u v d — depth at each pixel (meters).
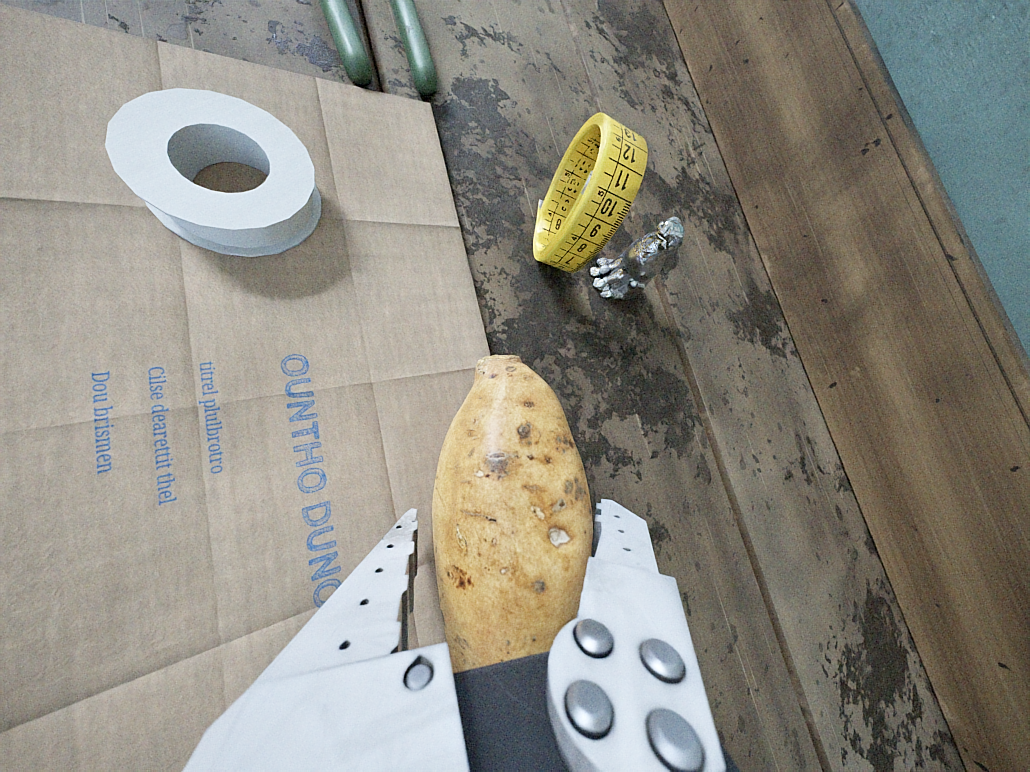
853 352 0.228
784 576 0.194
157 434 0.096
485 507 0.087
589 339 0.176
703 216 0.249
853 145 0.210
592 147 0.149
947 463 0.200
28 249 0.095
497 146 0.182
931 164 0.193
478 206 0.167
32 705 0.077
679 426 0.188
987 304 0.177
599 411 0.168
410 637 0.109
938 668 0.220
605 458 0.163
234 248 0.114
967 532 0.198
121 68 0.114
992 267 0.190
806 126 0.229
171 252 0.108
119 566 0.088
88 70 0.110
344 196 0.135
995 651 0.197
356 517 0.111
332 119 0.141
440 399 0.132
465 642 0.084
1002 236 0.186
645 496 0.167
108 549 0.087
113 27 0.120
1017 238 0.182
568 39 0.231
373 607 0.065
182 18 0.130
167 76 0.119
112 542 0.088
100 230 0.102
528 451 0.093
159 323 0.102
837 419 0.242
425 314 0.138
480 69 0.190
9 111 0.100
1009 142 0.179
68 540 0.085
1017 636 0.189
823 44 0.215
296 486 0.107
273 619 0.097
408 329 0.133
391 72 0.165
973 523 0.195
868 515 0.236
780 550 0.198
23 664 0.078
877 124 0.200
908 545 0.221
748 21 0.248
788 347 0.254
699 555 0.172
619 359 0.181
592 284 0.185
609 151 0.119
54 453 0.088
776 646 0.179
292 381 0.113
